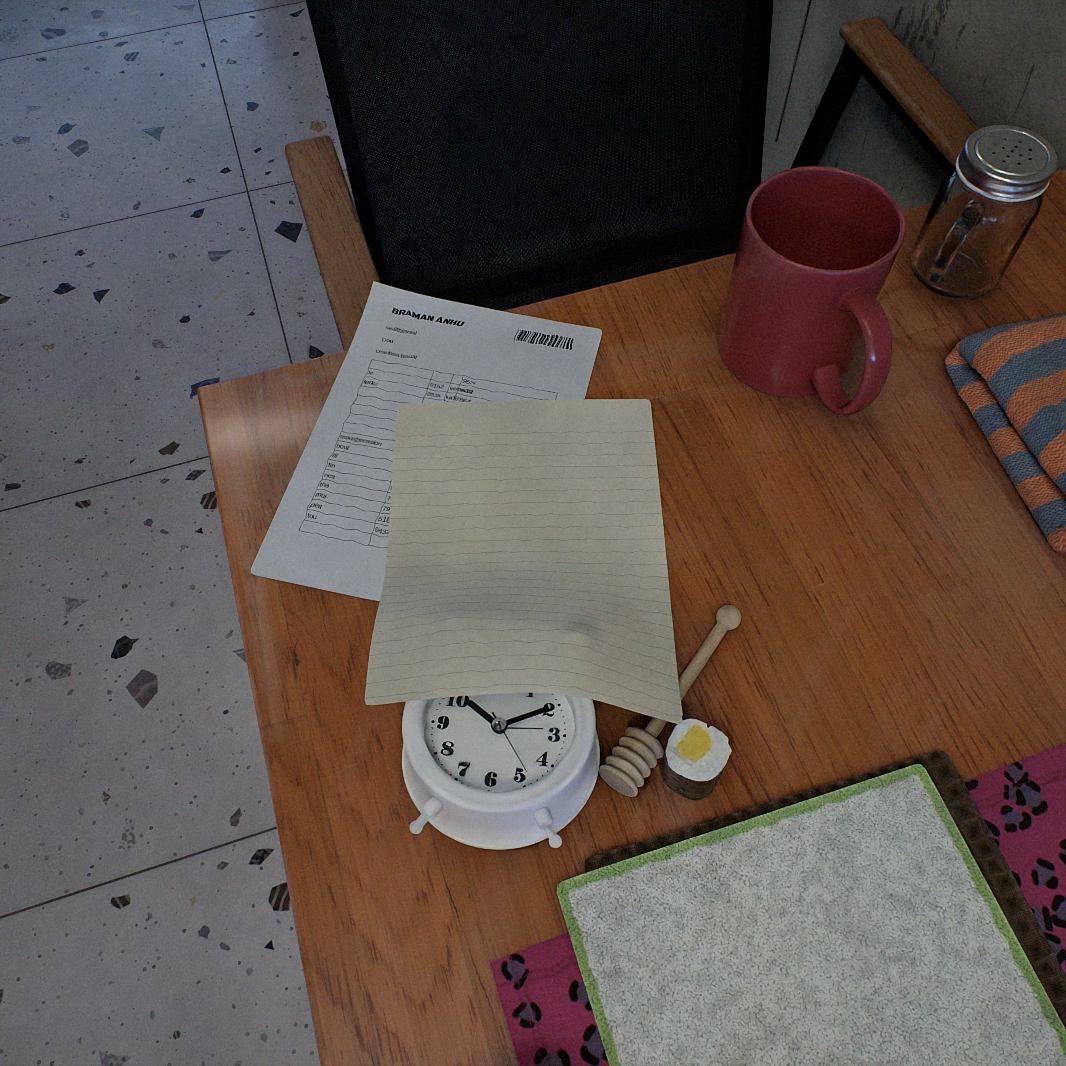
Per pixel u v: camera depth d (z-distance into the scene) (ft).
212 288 5.341
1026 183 1.641
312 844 1.358
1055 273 1.926
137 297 5.313
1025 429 1.614
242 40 6.588
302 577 1.583
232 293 5.318
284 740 1.439
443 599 1.480
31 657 4.176
